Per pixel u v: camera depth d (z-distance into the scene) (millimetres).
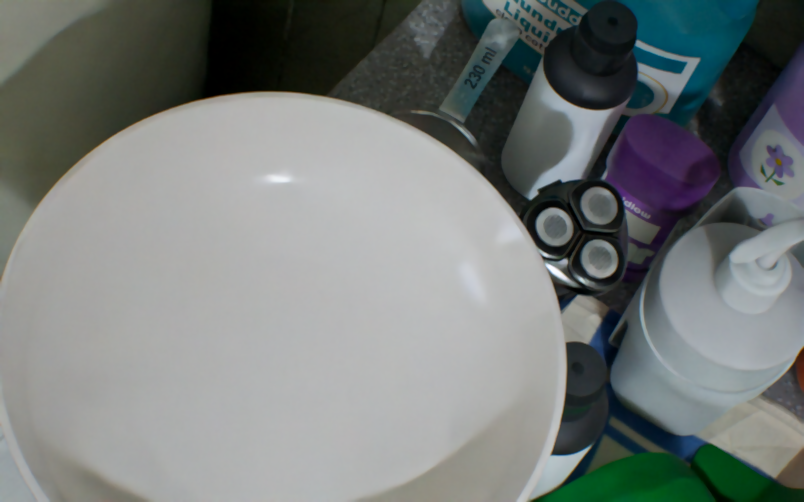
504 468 650
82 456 640
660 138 819
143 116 989
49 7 798
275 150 704
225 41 1478
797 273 795
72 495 622
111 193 675
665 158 813
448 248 704
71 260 668
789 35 995
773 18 993
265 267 702
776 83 896
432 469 666
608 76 833
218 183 704
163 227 695
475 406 679
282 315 692
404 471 666
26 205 958
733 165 953
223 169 703
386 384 685
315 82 1423
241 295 694
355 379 684
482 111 960
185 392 669
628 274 909
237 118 687
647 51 883
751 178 937
